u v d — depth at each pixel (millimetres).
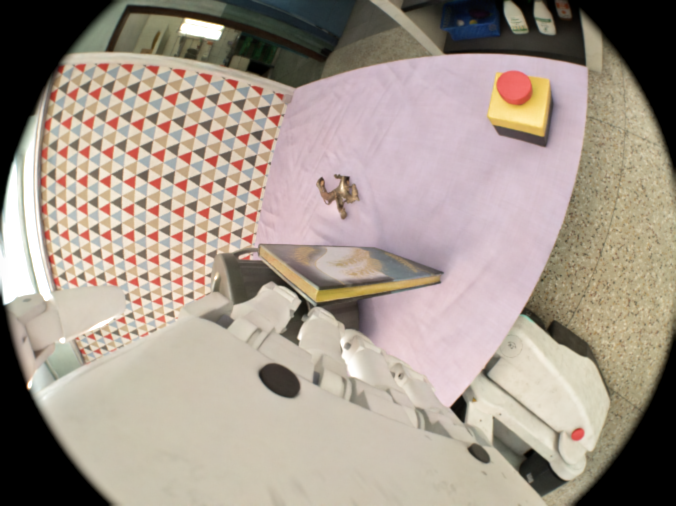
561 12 280
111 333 631
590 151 472
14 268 444
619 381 334
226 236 833
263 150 770
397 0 593
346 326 395
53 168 299
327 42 1643
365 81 422
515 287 228
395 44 1164
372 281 211
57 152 291
